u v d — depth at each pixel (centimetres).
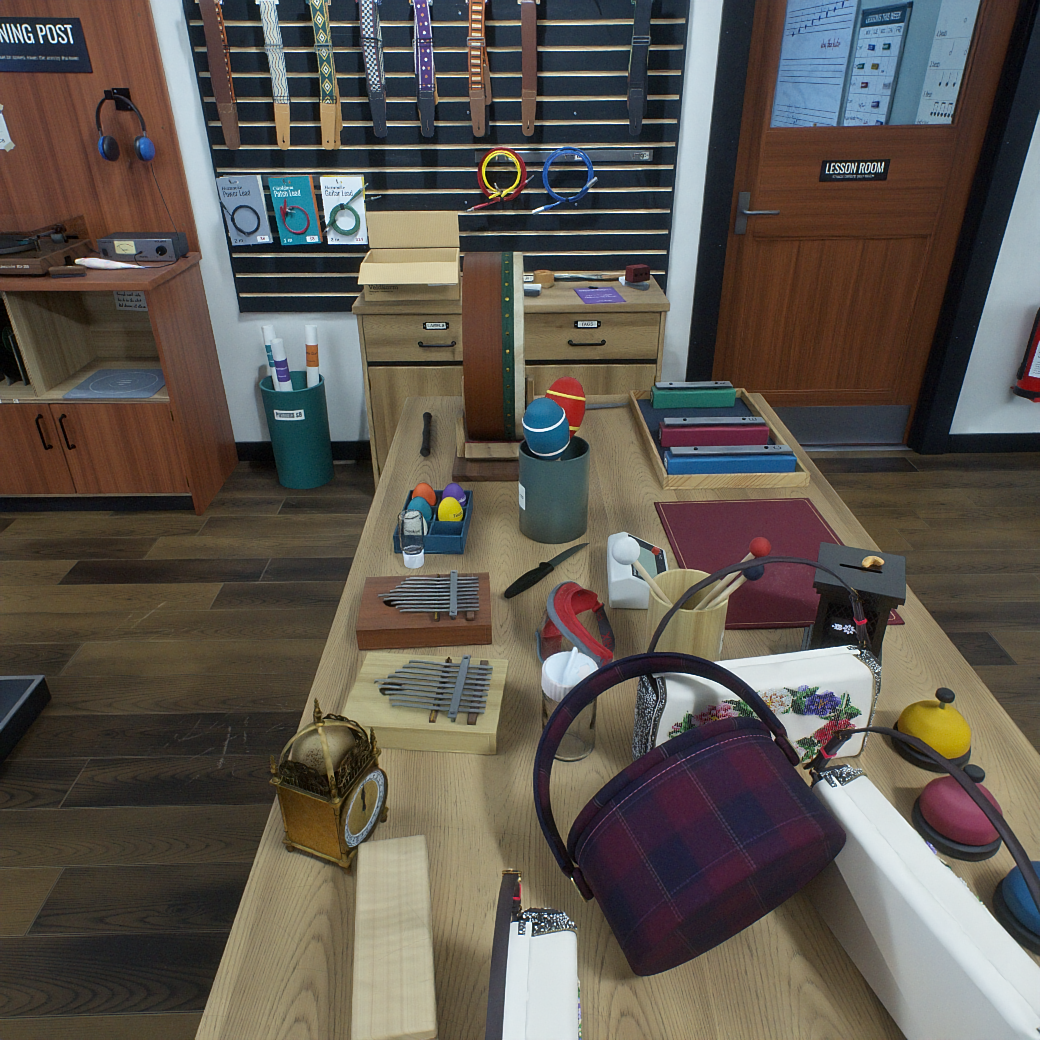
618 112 296.6
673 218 316.2
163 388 303.5
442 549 130.3
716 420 164.3
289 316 333.1
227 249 320.2
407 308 285.6
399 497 148.4
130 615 260.9
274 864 80.1
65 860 180.7
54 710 222.7
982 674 233.1
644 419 178.5
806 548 130.9
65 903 171.5
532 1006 55.3
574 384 129.2
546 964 57.8
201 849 182.6
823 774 73.4
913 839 67.1
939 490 333.5
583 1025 66.6
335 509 322.8
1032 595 267.4
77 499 320.3
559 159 303.4
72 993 155.1
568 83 291.9
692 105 297.5
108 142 291.0
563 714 82.4
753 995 68.6
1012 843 53.0
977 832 78.7
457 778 89.4
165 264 298.1
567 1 280.1
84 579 279.6
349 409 353.0
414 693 95.0
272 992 69.1
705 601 101.2
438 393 302.5
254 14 281.2
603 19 282.8
